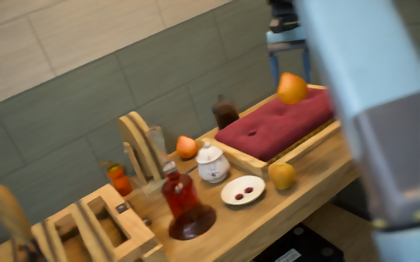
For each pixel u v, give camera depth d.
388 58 0.373
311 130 1.173
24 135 1.183
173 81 1.404
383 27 0.384
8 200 0.662
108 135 1.320
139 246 0.873
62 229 1.202
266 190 1.040
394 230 0.344
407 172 0.336
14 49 1.122
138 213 1.143
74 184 1.294
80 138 1.273
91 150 1.300
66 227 1.205
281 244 1.517
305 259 1.411
